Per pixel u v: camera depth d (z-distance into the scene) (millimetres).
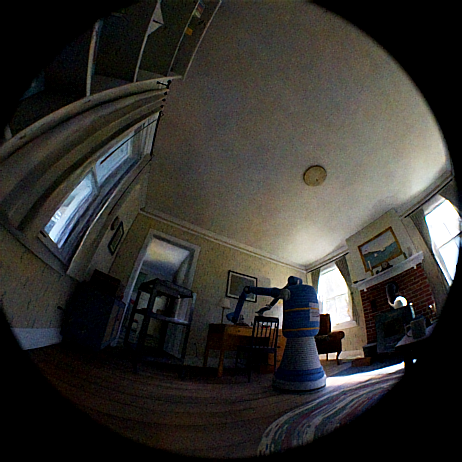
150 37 562
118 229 2006
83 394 354
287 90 1273
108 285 1288
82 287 1096
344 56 801
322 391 808
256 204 2641
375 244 2281
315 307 1457
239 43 964
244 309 2816
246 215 2881
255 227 3113
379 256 2122
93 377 579
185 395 808
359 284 2255
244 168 2145
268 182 2266
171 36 572
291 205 2541
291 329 1378
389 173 1632
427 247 1346
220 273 3036
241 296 1852
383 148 1404
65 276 922
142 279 5401
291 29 755
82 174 715
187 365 1824
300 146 1751
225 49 1028
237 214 2892
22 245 432
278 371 1194
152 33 540
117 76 498
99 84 417
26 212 351
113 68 461
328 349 1859
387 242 2040
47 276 678
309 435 284
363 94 1028
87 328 932
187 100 1498
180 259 4784
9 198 264
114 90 450
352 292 2550
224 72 1225
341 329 2430
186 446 256
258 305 2985
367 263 2323
